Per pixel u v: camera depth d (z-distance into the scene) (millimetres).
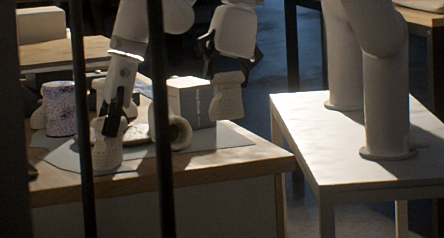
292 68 5553
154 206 2645
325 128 3050
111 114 2654
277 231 2746
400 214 3546
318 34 9917
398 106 2716
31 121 3115
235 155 2760
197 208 2677
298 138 2961
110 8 11907
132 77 2662
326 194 2554
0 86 1718
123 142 2852
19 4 11268
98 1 8096
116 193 2615
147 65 8897
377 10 2614
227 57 9058
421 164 2668
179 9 2652
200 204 2678
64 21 3690
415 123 3053
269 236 2739
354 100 3252
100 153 2668
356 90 3250
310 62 8672
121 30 2662
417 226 4894
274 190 2730
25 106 3261
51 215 2575
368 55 2738
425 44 9172
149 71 8650
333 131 3014
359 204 5231
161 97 1974
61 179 2633
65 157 2812
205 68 2769
